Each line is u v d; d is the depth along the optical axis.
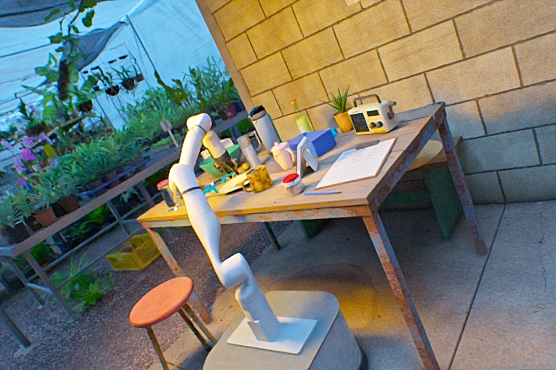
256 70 2.564
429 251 1.948
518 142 1.848
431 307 1.604
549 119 1.724
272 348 1.322
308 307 1.460
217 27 2.569
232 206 1.493
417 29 1.856
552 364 1.182
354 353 1.406
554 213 1.800
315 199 1.193
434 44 1.846
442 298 1.622
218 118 4.729
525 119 1.780
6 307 4.281
